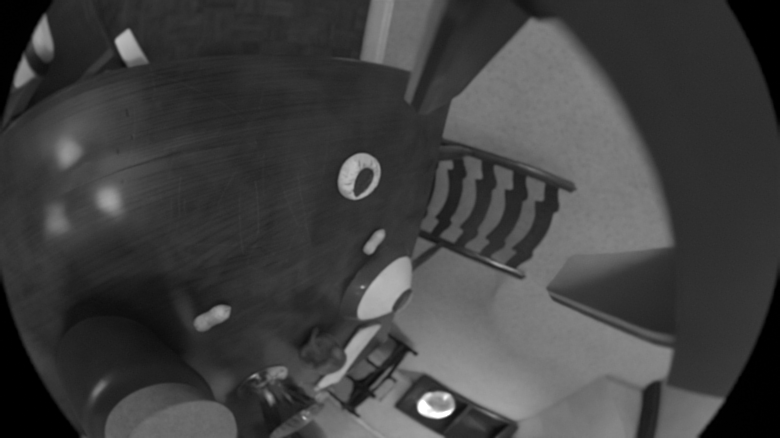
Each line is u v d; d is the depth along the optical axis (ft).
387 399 4.976
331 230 0.923
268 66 0.465
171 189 0.400
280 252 0.756
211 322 0.552
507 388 3.531
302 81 0.557
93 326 0.190
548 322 2.776
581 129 2.005
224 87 0.409
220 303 0.614
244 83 0.442
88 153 0.201
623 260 0.177
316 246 0.891
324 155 0.737
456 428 4.152
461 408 4.589
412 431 4.116
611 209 1.979
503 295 3.183
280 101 0.538
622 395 1.625
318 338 1.104
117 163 0.270
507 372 3.450
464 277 3.550
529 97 2.271
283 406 0.771
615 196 1.918
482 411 4.000
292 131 0.608
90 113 0.178
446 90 0.207
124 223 0.315
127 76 0.221
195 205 0.464
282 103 0.545
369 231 1.146
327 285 1.063
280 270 0.787
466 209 3.223
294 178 0.684
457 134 2.986
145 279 0.383
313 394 1.615
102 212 0.260
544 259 2.667
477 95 2.651
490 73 2.452
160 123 0.326
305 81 0.563
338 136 0.746
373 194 1.040
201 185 0.461
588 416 1.897
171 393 0.224
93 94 0.168
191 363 0.549
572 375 2.564
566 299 0.210
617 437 0.993
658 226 1.575
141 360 0.228
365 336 1.762
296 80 0.542
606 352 2.144
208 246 0.529
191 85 0.347
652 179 1.557
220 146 0.465
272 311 0.830
